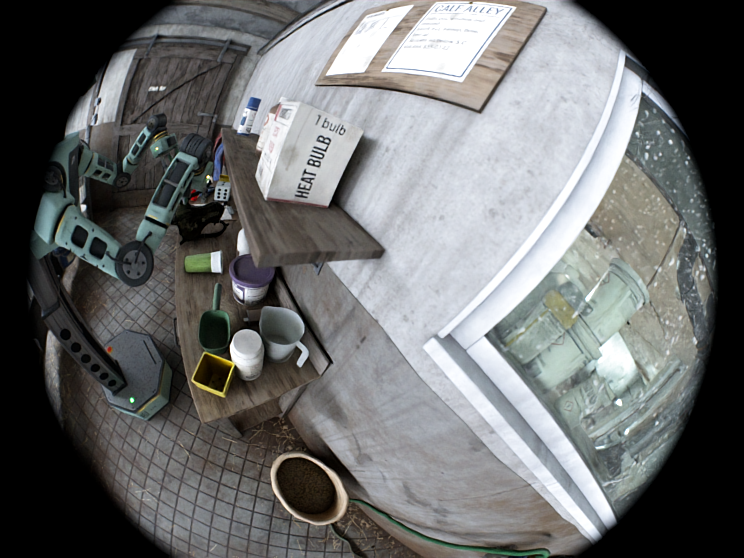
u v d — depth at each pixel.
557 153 0.154
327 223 0.329
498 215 0.230
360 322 0.435
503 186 0.217
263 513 0.471
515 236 0.219
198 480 0.425
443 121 0.249
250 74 1.272
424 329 0.332
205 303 0.520
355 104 0.362
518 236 0.216
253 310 0.582
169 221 0.289
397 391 0.388
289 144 0.243
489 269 0.249
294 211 0.307
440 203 0.284
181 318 0.433
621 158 0.095
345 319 0.469
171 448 0.459
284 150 0.246
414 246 0.326
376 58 0.283
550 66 0.099
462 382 0.271
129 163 0.300
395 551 0.455
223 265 0.670
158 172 1.320
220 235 0.773
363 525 0.607
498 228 0.233
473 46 0.155
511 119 0.181
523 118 0.169
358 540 0.500
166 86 0.646
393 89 0.284
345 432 0.573
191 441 0.577
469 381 0.263
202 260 0.552
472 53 0.164
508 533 0.159
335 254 0.280
